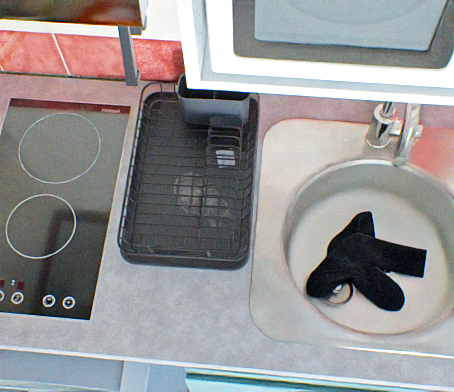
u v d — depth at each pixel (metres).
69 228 1.380
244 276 1.328
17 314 1.302
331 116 1.486
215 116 1.397
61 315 1.299
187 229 1.369
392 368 1.241
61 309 1.304
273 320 1.285
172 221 1.380
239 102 1.355
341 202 1.547
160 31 1.371
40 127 1.490
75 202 1.406
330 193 1.532
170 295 1.315
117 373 1.320
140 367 1.315
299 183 1.413
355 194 1.547
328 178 1.460
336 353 1.256
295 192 1.405
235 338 1.274
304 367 1.246
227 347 1.267
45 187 1.423
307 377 1.263
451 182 1.405
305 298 1.306
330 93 0.868
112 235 1.374
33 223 1.387
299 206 1.463
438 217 1.466
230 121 1.429
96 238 1.368
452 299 1.346
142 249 1.355
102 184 1.423
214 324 1.287
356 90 0.858
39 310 1.304
